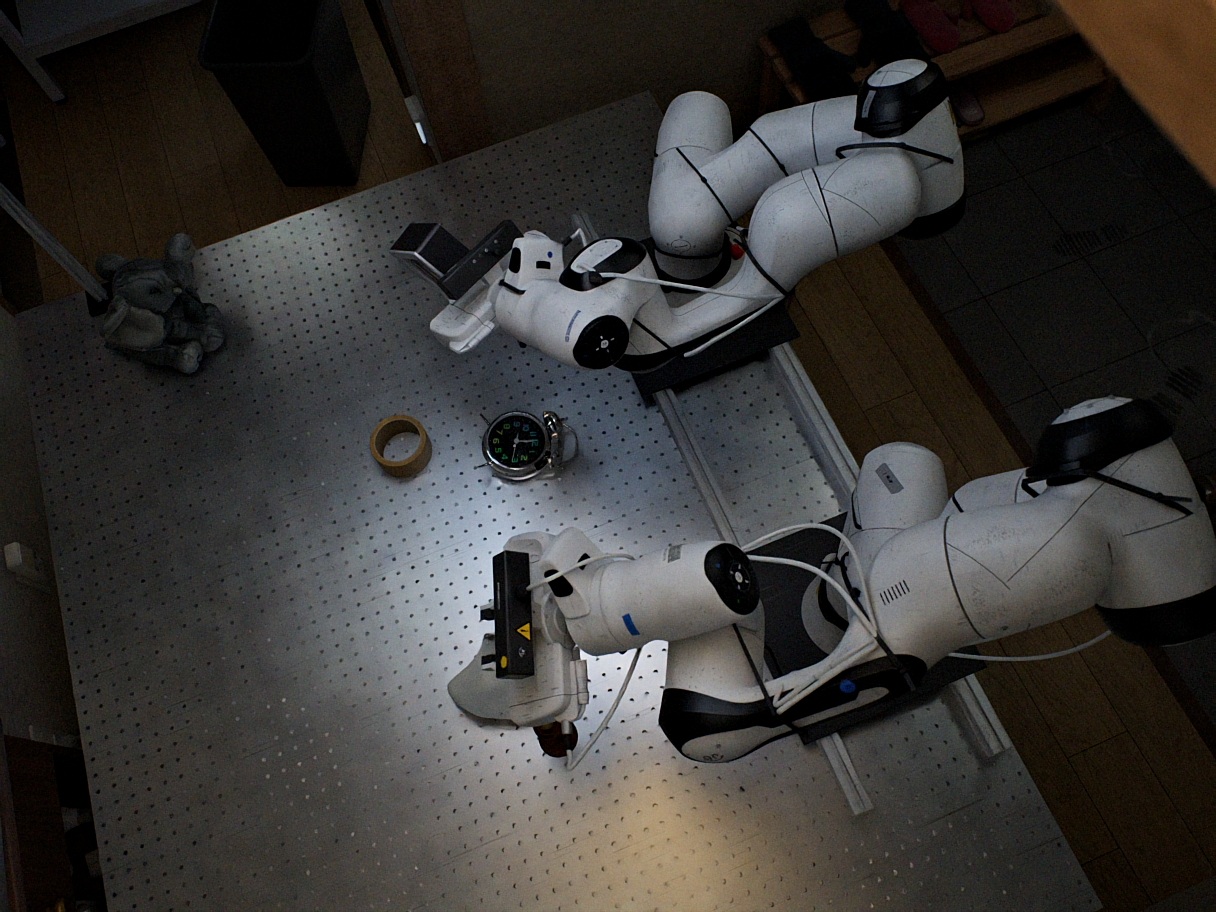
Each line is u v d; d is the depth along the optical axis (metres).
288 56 2.826
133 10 2.879
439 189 1.868
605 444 1.625
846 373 2.480
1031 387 2.428
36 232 1.616
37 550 2.190
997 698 2.132
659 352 1.216
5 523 2.102
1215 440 2.338
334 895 1.371
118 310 1.576
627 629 0.915
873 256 2.616
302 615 1.542
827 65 2.292
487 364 1.704
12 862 1.315
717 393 1.649
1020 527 0.778
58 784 1.714
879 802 1.371
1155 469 0.789
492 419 1.659
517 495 1.605
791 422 1.618
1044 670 2.149
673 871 1.353
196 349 1.698
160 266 1.581
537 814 1.396
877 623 0.823
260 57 2.713
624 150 1.875
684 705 0.893
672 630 0.893
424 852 1.386
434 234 1.274
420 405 1.687
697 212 1.300
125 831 1.426
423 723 1.460
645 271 1.156
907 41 2.314
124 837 1.423
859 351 2.503
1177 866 1.975
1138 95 0.167
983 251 2.598
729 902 1.333
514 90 2.265
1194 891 1.832
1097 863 1.987
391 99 2.965
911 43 2.325
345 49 2.684
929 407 2.425
